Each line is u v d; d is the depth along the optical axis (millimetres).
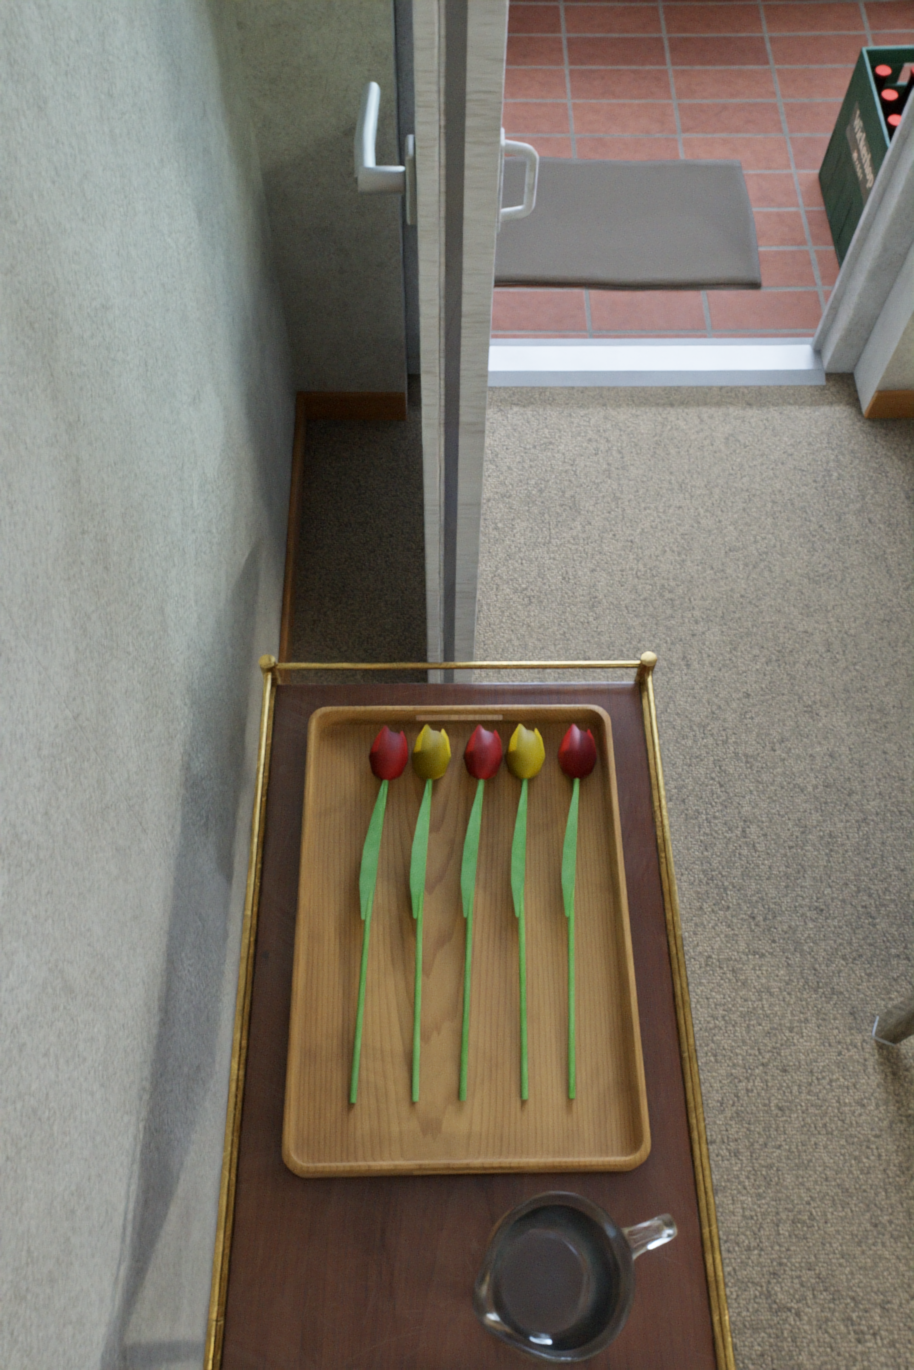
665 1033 1048
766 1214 1583
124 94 1008
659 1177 990
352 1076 1010
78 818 852
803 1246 1566
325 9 1574
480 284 1095
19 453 739
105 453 929
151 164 1097
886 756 1929
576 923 1089
